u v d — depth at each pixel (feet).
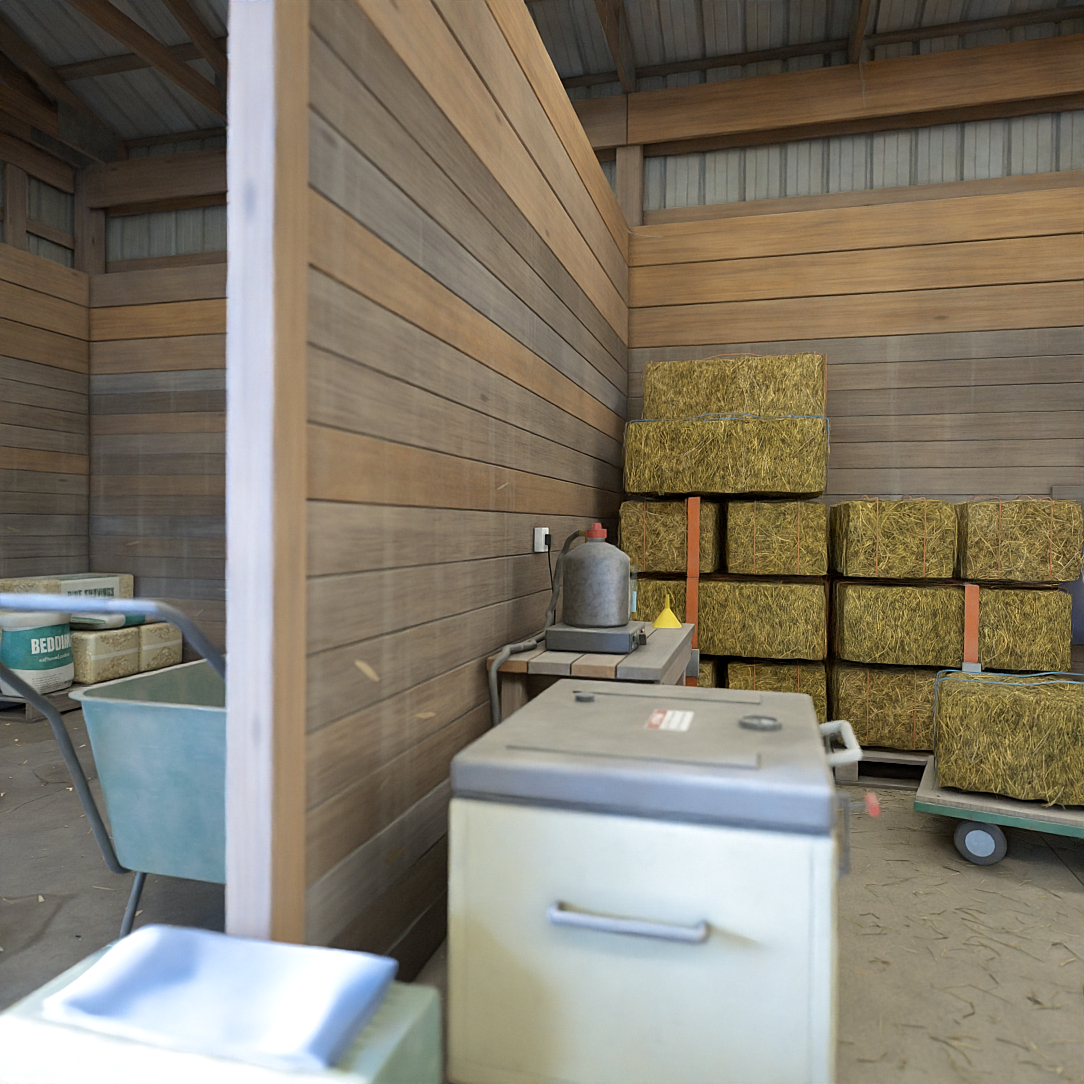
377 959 3.986
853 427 14.437
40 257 17.531
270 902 4.378
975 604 10.926
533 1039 4.574
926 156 14.714
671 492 12.066
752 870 4.243
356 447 5.371
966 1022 5.905
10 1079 3.622
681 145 15.752
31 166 17.813
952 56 13.939
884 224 14.260
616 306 14.285
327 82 4.956
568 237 10.863
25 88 17.453
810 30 14.884
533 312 9.311
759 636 11.742
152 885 8.006
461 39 7.067
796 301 14.671
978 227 13.866
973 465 13.933
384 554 5.787
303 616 4.627
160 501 18.365
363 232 5.421
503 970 4.616
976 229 13.874
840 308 14.473
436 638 6.711
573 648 8.060
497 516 8.185
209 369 18.011
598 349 12.833
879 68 14.250
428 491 6.515
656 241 15.324
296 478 4.540
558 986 4.531
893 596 11.259
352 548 5.341
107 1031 3.593
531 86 9.168
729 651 11.885
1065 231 13.520
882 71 14.237
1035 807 8.406
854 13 13.775
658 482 12.068
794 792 4.191
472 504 7.485
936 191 14.564
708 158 15.741
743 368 13.201
